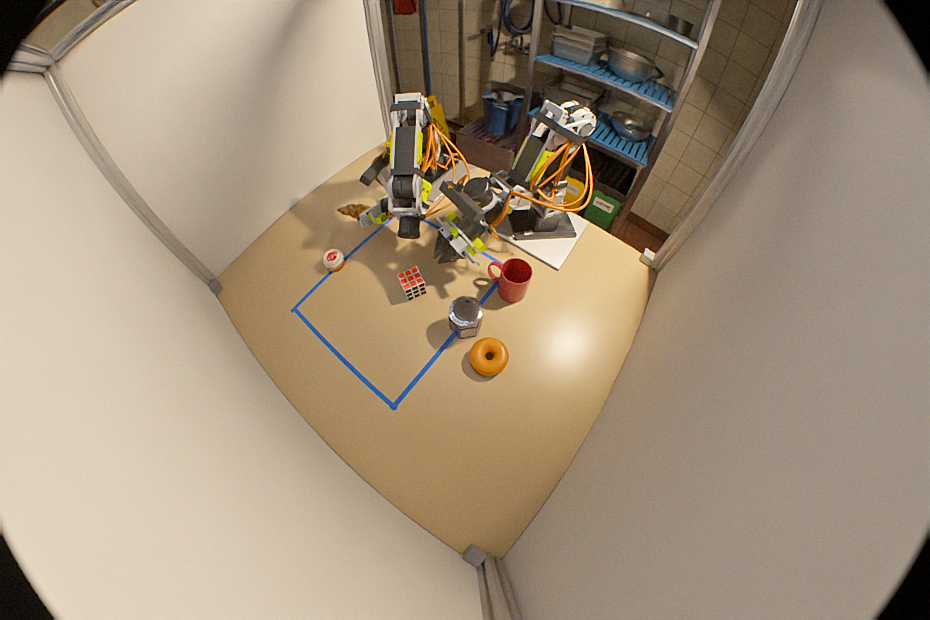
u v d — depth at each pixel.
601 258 0.861
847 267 0.101
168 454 0.153
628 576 0.177
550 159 0.602
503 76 1.770
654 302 0.719
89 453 0.063
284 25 0.492
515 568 0.395
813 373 0.117
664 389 0.397
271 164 0.799
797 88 0.182
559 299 0.789
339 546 0.259
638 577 0.164
